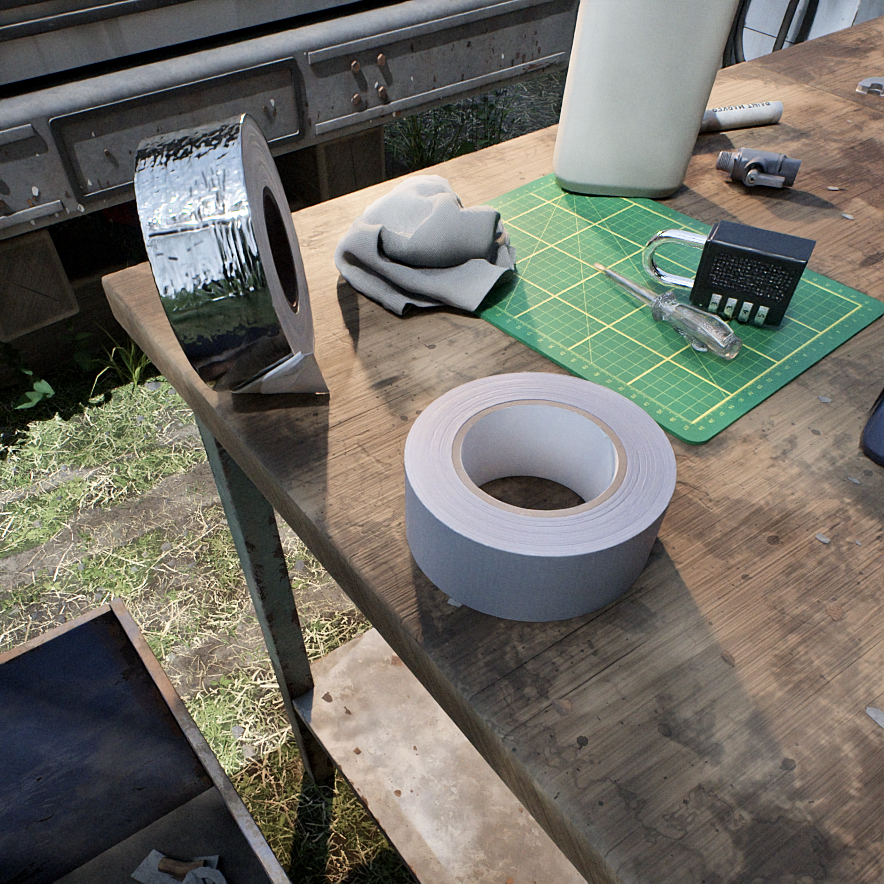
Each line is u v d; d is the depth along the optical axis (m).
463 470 0.342
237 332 0.380
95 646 0.697
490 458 0.392
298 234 0.569
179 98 1.439
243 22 1.465
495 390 0.376
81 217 2.363
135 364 1.847
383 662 1.016
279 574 0.788
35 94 1.342
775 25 2.566
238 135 0.352
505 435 0.383
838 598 0.357
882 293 0.510
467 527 0.321
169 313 0.369
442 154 2.380
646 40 0.506
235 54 1.453
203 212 0.350
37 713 0.713
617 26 0.502
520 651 0.342
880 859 0.283
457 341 0.485
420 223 0.485
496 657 0.340
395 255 0.494
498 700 0.327
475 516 0.325
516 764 0.313
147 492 1.627
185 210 0.350
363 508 0.397
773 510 0.392
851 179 0.609
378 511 0.395
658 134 0.550
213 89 1.463
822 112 0.688
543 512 0.326
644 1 0.490
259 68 1.481
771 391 0.445
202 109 1.475
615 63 0.518
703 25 0.499
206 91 1.458
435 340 0.486
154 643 1.390
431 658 0.341
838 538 0.379
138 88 1.390
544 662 0.338
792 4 2.369
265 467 0.418
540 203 0.586
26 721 0.711
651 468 0.341
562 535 0.317
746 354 0.467
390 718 0.965
